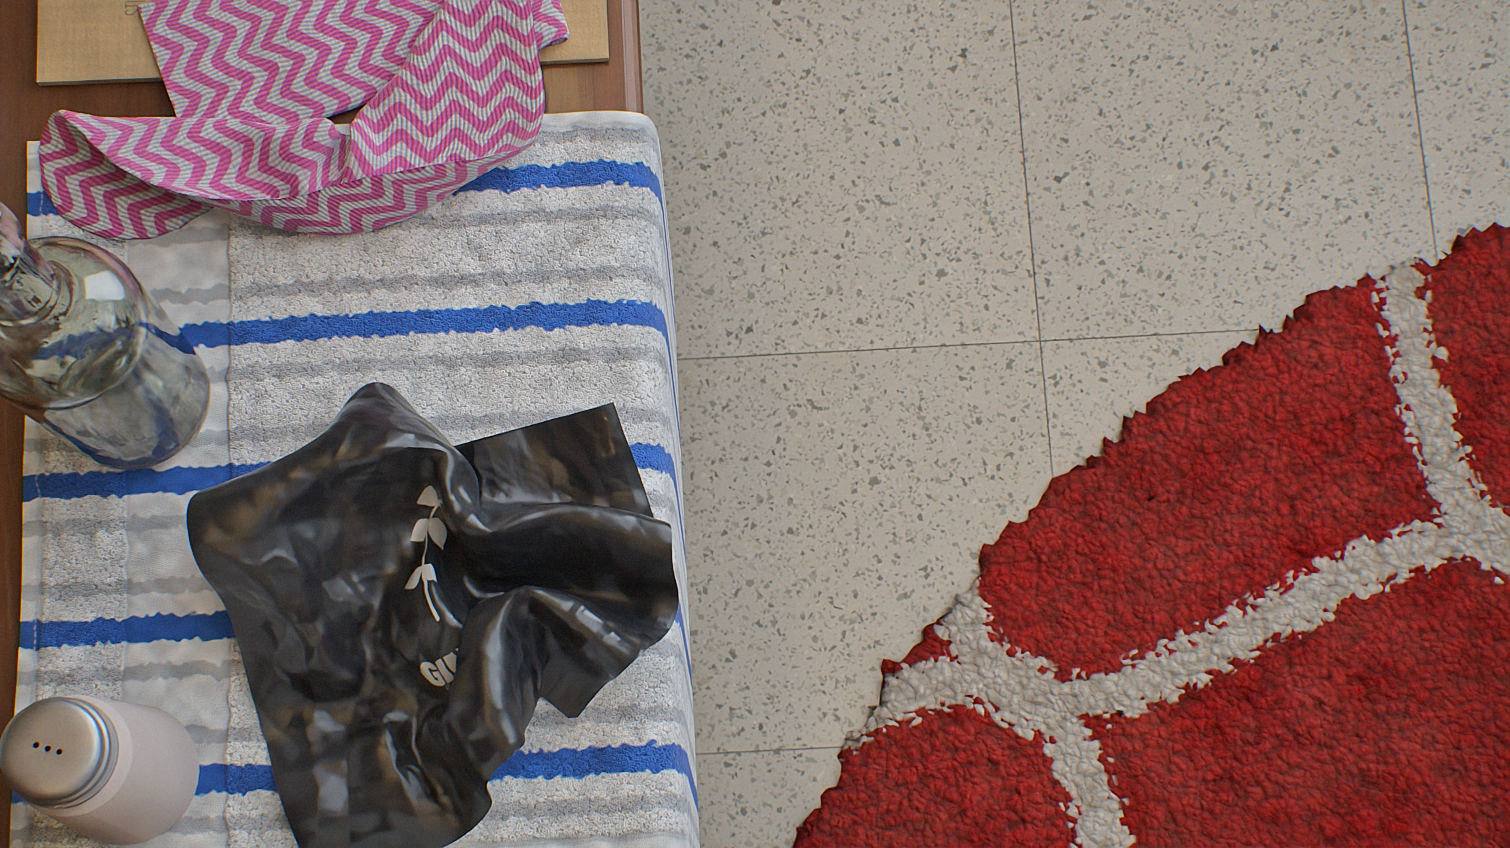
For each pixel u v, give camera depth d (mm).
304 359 926
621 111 952
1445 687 1720
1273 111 1853
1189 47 1868
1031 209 1833
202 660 894
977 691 1720
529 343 926
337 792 867
